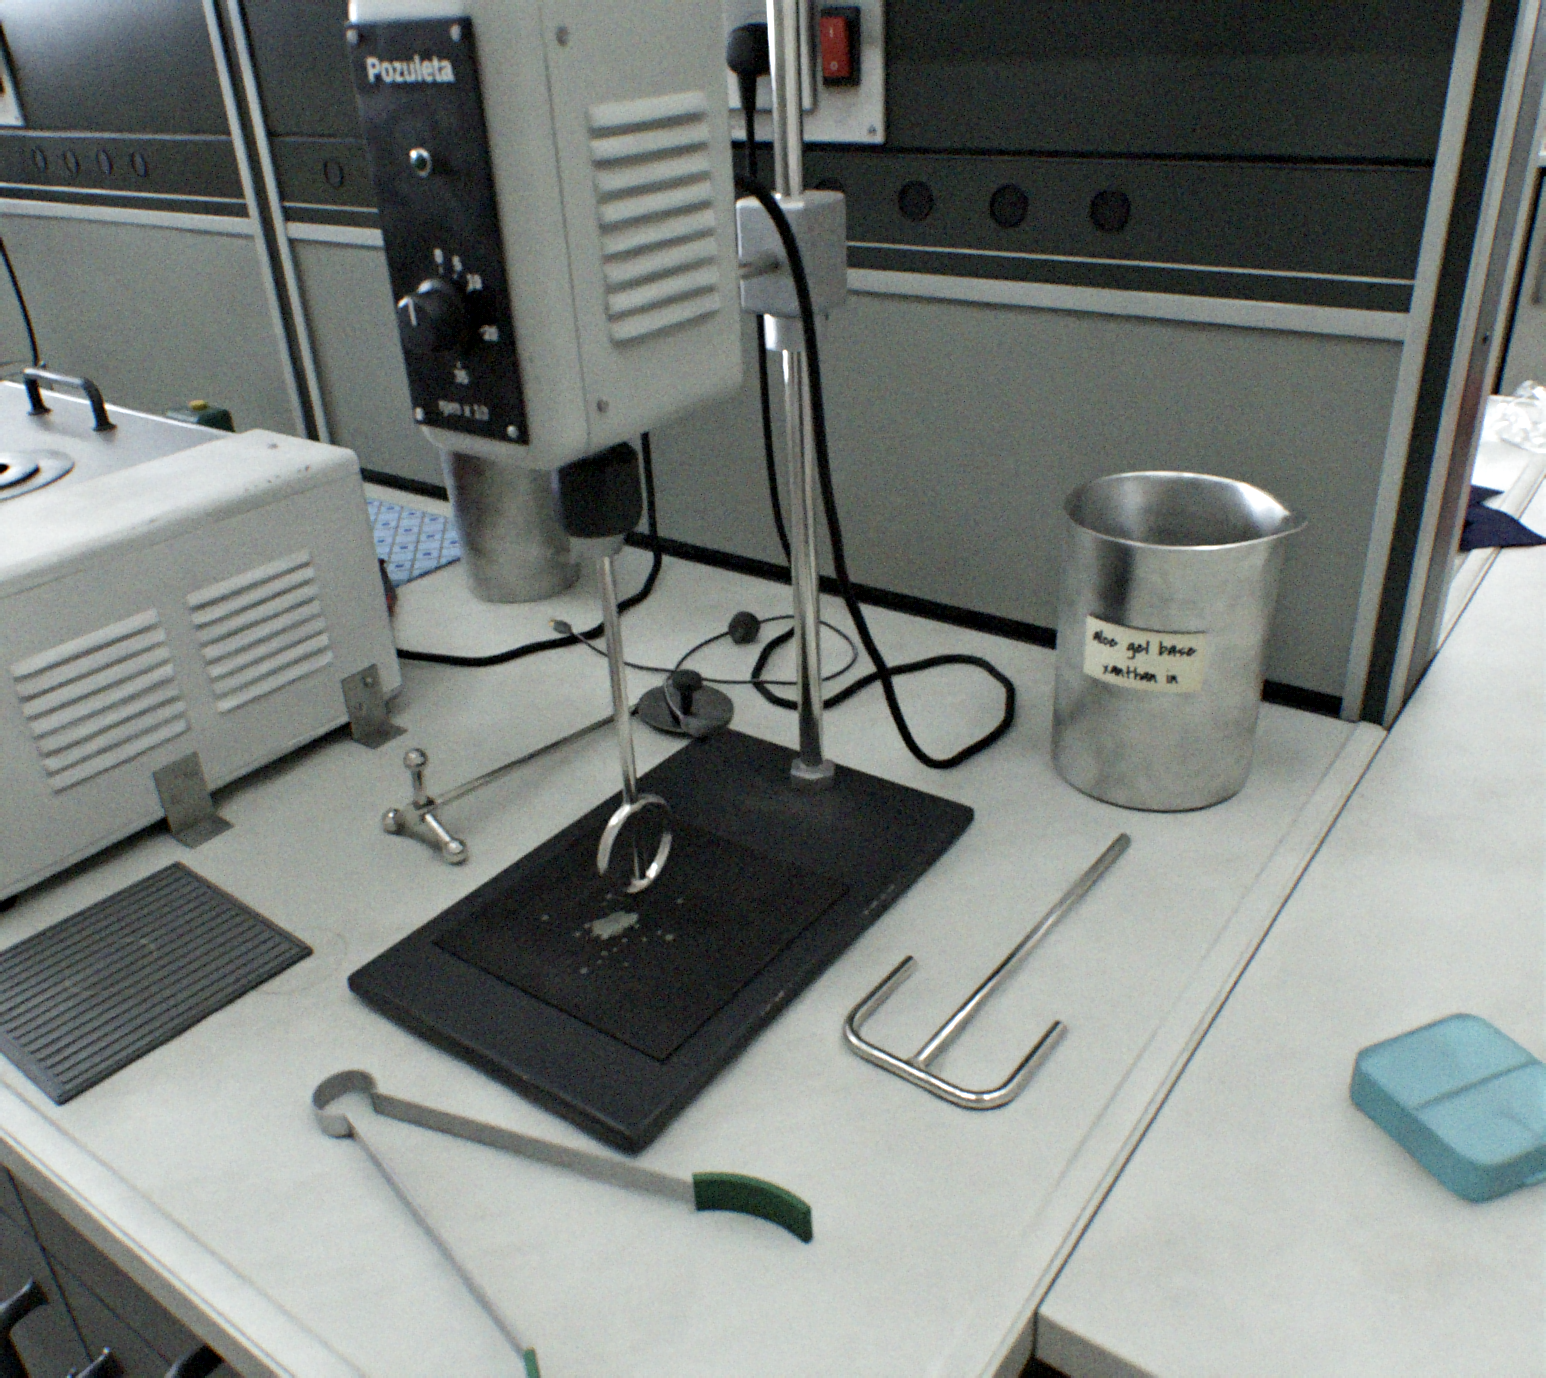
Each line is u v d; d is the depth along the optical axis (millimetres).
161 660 845
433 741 985
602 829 833
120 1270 746
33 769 797
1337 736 927
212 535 856
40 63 1591
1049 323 964
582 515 621
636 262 559
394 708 1034
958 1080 655
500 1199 604
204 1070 688
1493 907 753
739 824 834
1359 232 816
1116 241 908
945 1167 607
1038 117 905
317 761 967
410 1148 634
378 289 1394
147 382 1747
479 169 499
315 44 1297
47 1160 635
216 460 923
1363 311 831
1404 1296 537
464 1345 539
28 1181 658
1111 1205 584
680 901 762
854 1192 598
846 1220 584
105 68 1518
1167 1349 522
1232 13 809
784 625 1134
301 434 1573
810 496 777
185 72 1434
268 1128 650
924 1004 705
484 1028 679
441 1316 552
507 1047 666
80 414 1086
